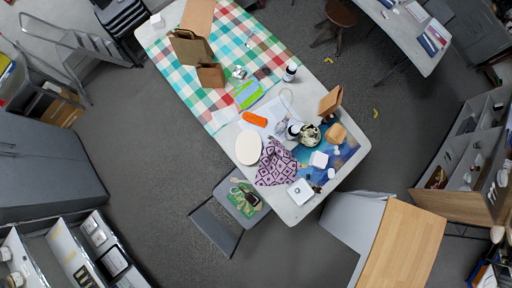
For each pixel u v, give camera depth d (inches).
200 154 74.23
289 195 43.86
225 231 46.77
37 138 47.57
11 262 26.67
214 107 46.49
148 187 72.36
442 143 74.04
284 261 68.81
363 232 42.01
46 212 41.36
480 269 60.08
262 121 44.92
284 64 48.12
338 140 41.04
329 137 42.29
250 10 83.47
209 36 49.20
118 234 69.49
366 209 44.77
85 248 57.37
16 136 38.78
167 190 72.29
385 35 82.81
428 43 49.33
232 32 49.44
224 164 73.76
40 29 45.60
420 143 75.18
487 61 74.98
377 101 77.61
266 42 49.01
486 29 57.48
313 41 81.23
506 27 46.65
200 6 50.64
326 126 45.99
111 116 76.28
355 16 62.24
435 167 68.94
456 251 67.48
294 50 80.42
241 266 68.51
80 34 58.84
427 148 74.87
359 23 83.40
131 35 77.14
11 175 31.74
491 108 57.79
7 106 40.71
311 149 45.23
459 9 64.71
